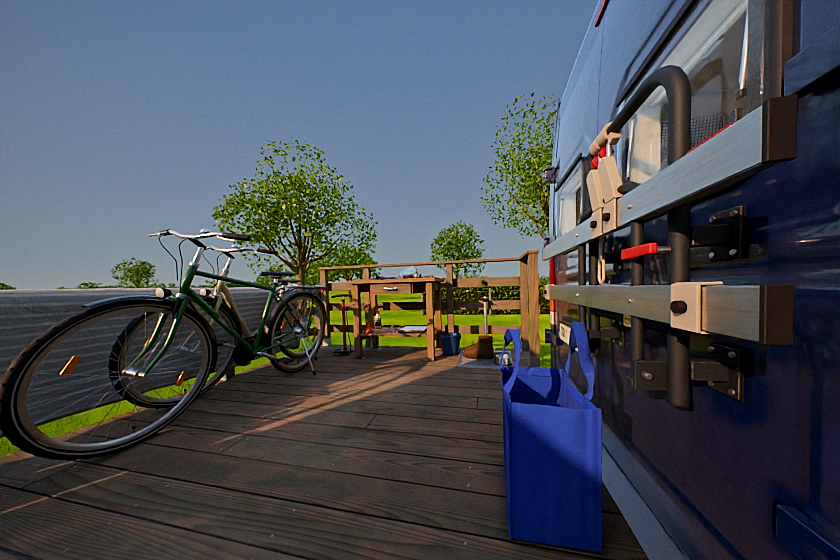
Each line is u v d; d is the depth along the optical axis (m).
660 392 0.738
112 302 1.079
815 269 0.390
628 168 0.863
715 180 0.371
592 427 0.652
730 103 1.577
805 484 0.408
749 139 0.322
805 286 0.400
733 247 0.503
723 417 0.545
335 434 1.250
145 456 1.122
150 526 0.782
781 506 0.422
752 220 0.481
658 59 0.698
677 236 0.529
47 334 0.933
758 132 0.311
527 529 0.699
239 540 0.731
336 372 2.187
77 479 0.993
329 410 1.501
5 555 0.706
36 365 0.917
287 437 1.236
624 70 0.885
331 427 1.315
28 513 0.842
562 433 0.671
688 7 0.578
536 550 0.679
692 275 0.617
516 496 0.707
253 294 2.277
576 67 1.435
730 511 0.534
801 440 0.412
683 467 0.658
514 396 1.015
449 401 1.573
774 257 0.441
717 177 0.367
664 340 0.717
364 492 0.889
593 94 1.149
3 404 0.857
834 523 0.372
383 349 2.962
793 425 0.422
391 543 0.709
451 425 1.301
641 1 0.796
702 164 0.392
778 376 0.442
